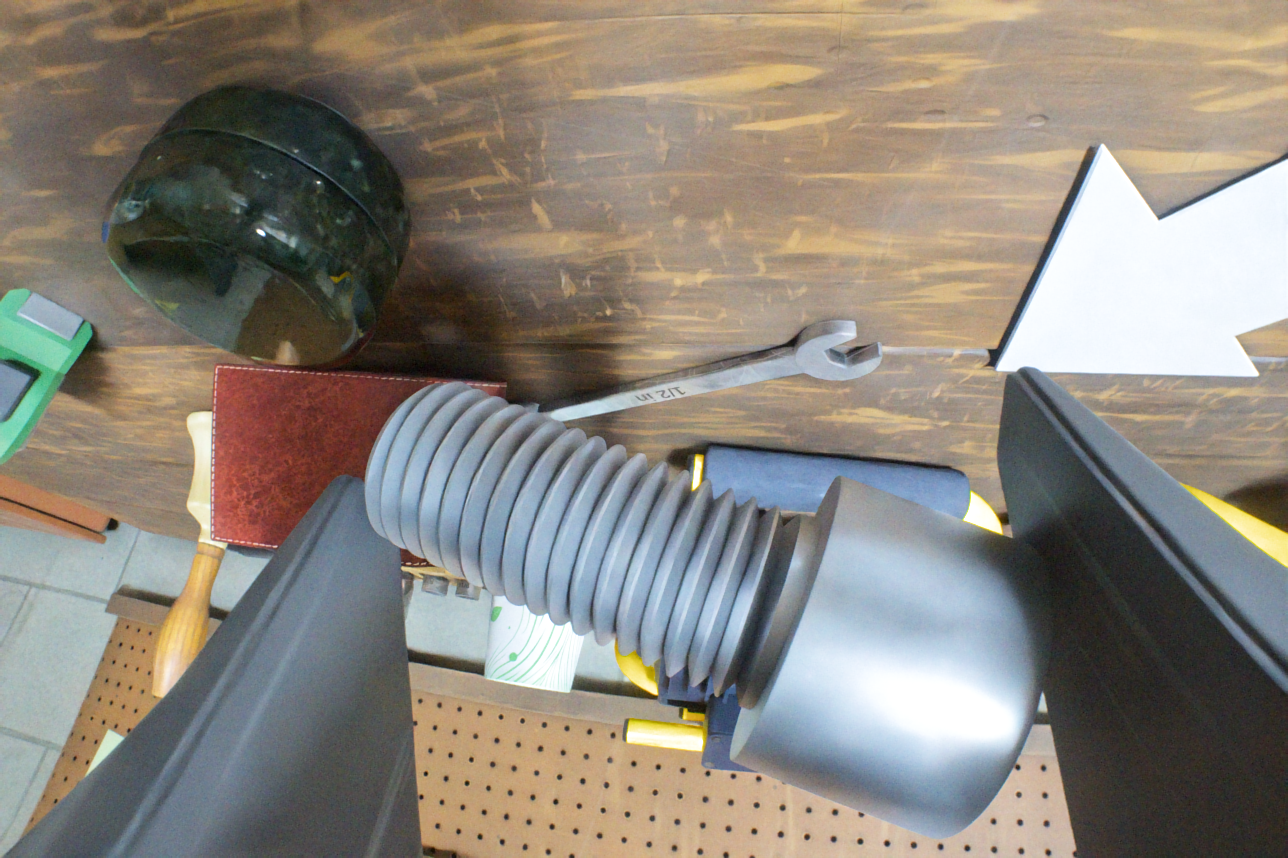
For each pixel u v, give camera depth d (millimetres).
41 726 742
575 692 644
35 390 247
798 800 566
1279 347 175
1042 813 517
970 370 215
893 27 113
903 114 130
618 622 58
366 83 138
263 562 812
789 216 163
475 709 660
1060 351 191
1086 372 205
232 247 117
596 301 207
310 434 231
